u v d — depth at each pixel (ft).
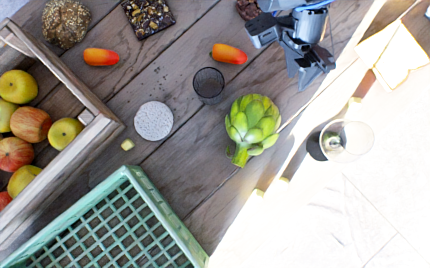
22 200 2.244
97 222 2.732
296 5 1.770
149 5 2.893
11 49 2.567
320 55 1.900
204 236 2.696
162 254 2.691
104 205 2.719
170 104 2.820
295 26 1.924
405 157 5.228
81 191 2.763
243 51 2.851
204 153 2.767
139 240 2.679
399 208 5.148
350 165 5.239
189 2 2.913
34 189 2.262
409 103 2.763
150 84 2.844
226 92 2.817
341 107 2.776
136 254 2.696
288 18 1.927
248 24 1.949
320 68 1.905
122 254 2.671
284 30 1.922
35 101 2.822
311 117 2.774
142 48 2.880
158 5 2.888
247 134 2.450
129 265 2.688
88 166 2.784
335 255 5.101
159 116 2.779
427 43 2.813
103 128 2.457
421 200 5.151
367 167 5.228
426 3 2.851
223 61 2.765
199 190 2.736
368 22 2.846
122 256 2.697
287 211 2.698
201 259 2.447
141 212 2.730
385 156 5.238
